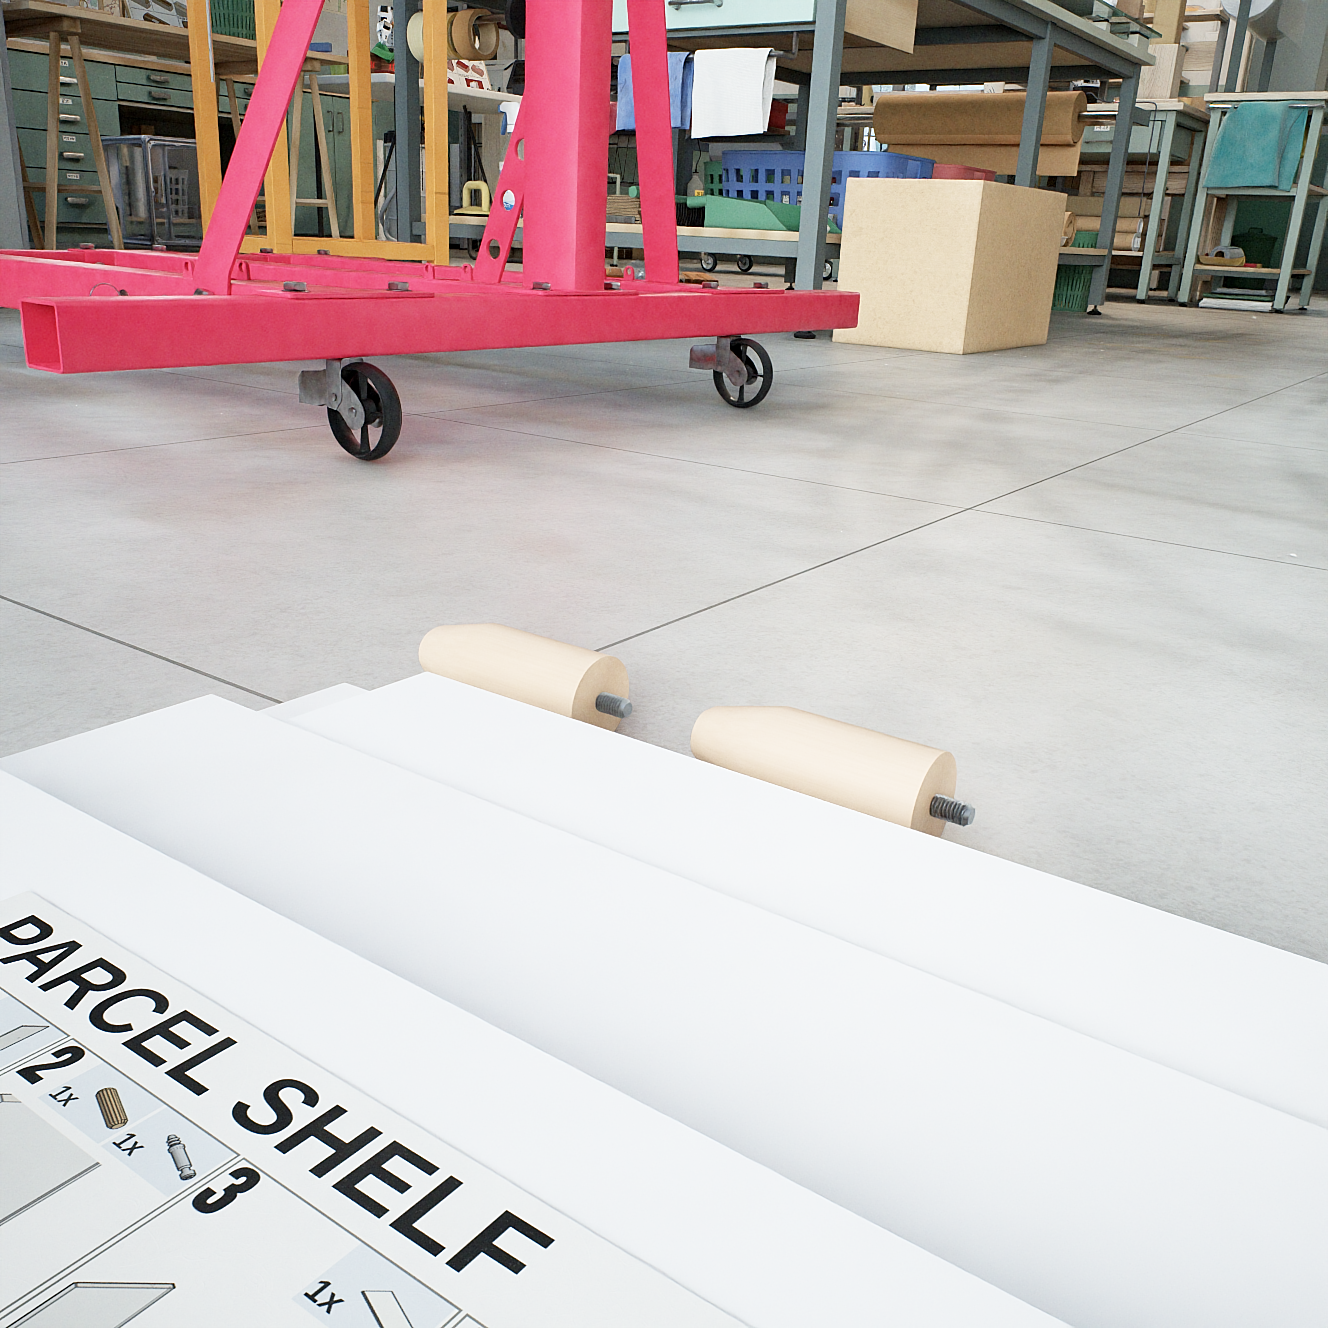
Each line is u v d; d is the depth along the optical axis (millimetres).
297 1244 176
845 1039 254
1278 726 534
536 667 473
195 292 1035
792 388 1641
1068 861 407
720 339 1415
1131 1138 229
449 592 667
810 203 2378
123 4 4697
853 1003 266
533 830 335
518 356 1867
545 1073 214
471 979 267
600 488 952
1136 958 294
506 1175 191
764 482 1007
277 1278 170
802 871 326
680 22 2444
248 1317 164
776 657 590
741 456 1120
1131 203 5268
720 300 1350
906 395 1627
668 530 830
